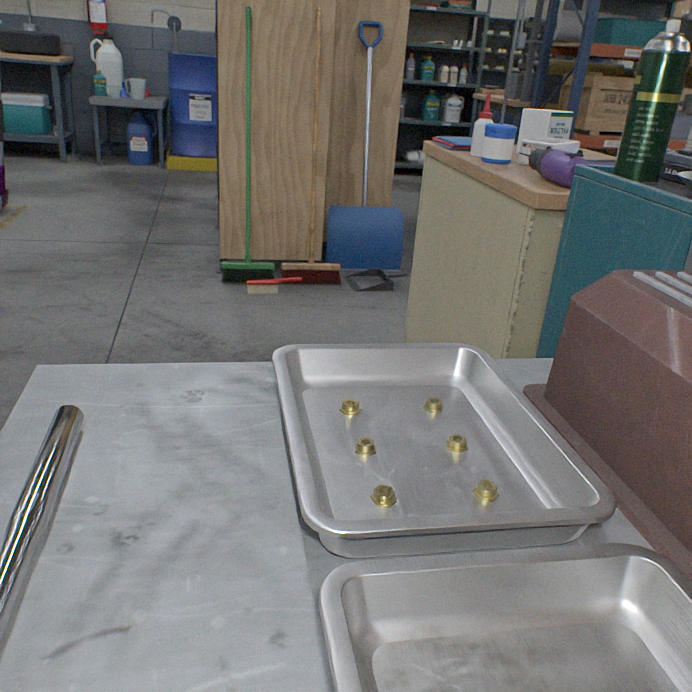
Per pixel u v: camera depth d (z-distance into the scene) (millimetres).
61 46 6405
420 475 392
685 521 346
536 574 294
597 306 433
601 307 429
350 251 3772
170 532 337
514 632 289
